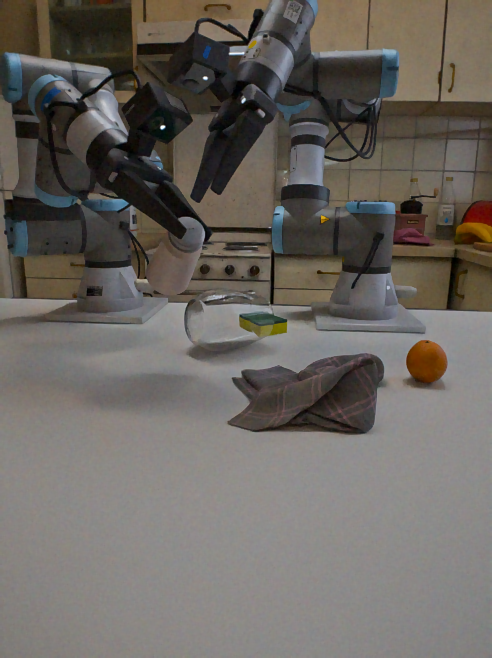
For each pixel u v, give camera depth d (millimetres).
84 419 465
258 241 2311
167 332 790
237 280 1868
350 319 837
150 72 2018
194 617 240
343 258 861
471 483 361
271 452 407
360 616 241
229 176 523
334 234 827
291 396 467
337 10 1821
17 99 721
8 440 420
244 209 2260
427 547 292
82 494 343
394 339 762
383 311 831
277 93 560
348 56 628
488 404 510
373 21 1819
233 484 359
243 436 436
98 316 844
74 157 618
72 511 324
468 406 504
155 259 555
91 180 657
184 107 542
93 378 576
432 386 561
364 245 821
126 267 896
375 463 391
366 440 430
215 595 254
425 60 1836
